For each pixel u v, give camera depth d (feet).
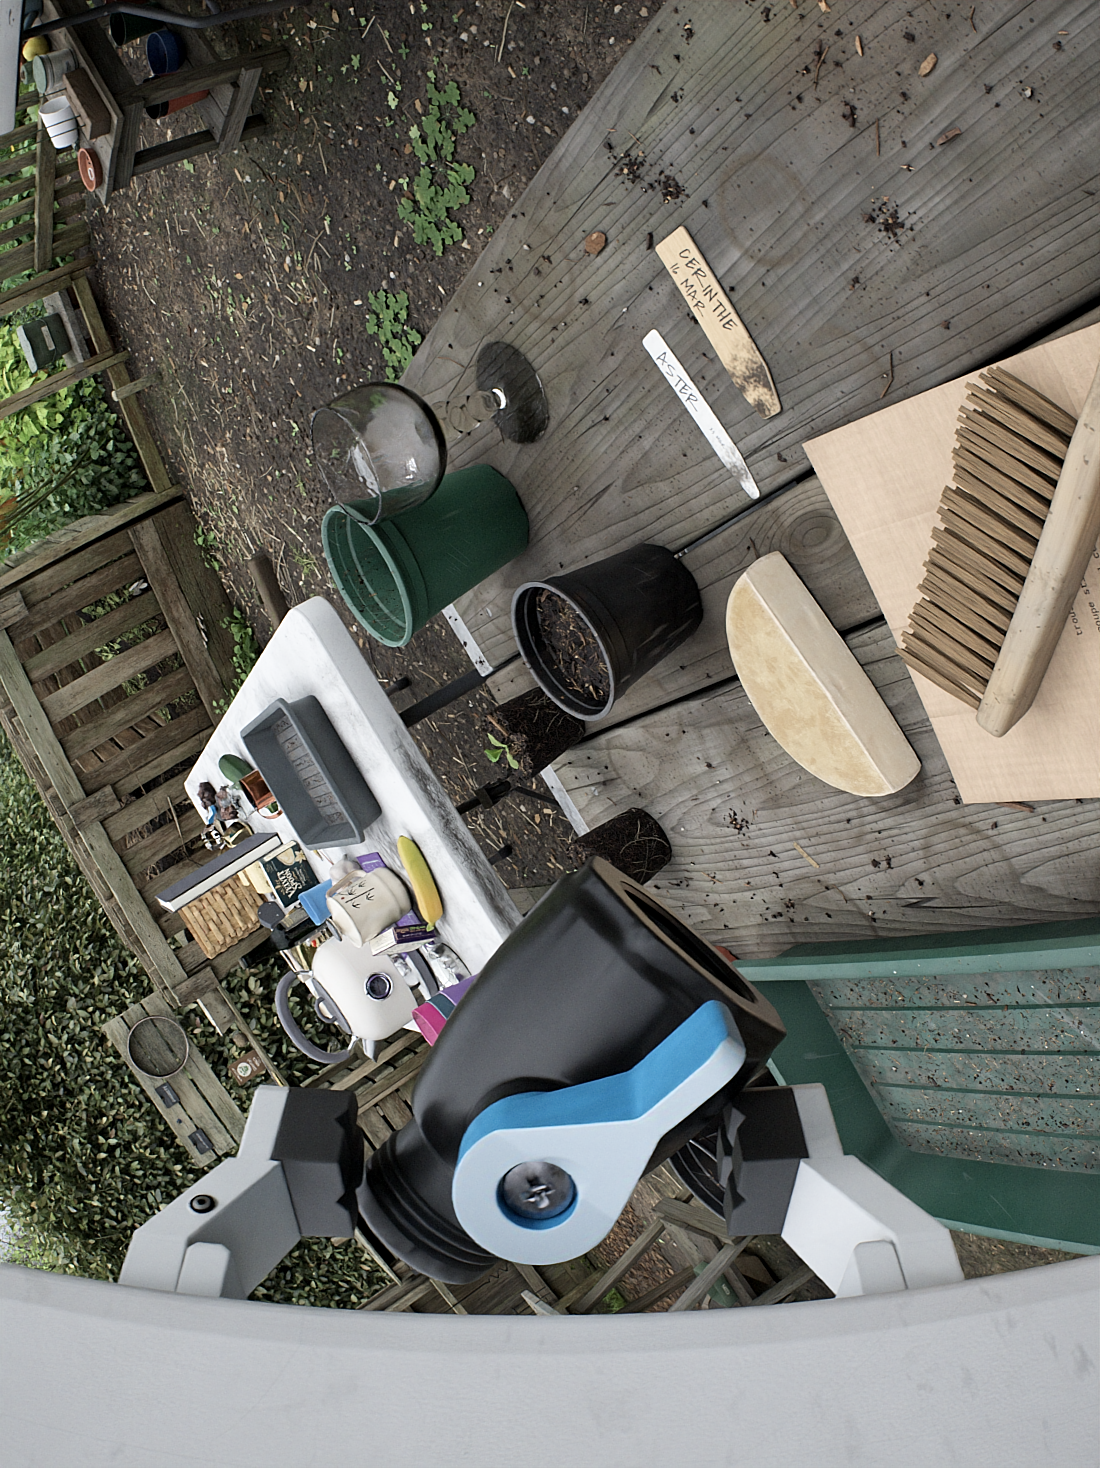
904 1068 2.299
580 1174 0.405
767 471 1.738
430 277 6.797
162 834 14.716
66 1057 20.221
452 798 11.477
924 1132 2.343
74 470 14.499
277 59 6.471
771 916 2.448
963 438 1.253
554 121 5.092
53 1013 20.986
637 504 2.066
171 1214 0.411
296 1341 0.330
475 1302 17.852
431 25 5.281
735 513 1.868
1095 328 1.105
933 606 1.453
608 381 1.932
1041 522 1.271
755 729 2.140
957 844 1.820
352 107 6.358
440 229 6.410
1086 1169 1.910
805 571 1.793
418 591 2.238
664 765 2.489
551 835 9.937
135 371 13.037
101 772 13.990
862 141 1.223
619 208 1.652
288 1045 21.335
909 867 1.961
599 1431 0.300
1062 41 0.907
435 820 4.691
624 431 1.976
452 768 11.028
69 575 13.148
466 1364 0.325
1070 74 0.929
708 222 1.525
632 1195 14.112
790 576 1.798
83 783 13.862
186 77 6.155
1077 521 1.168
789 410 1.623
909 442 1.450
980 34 0.984
